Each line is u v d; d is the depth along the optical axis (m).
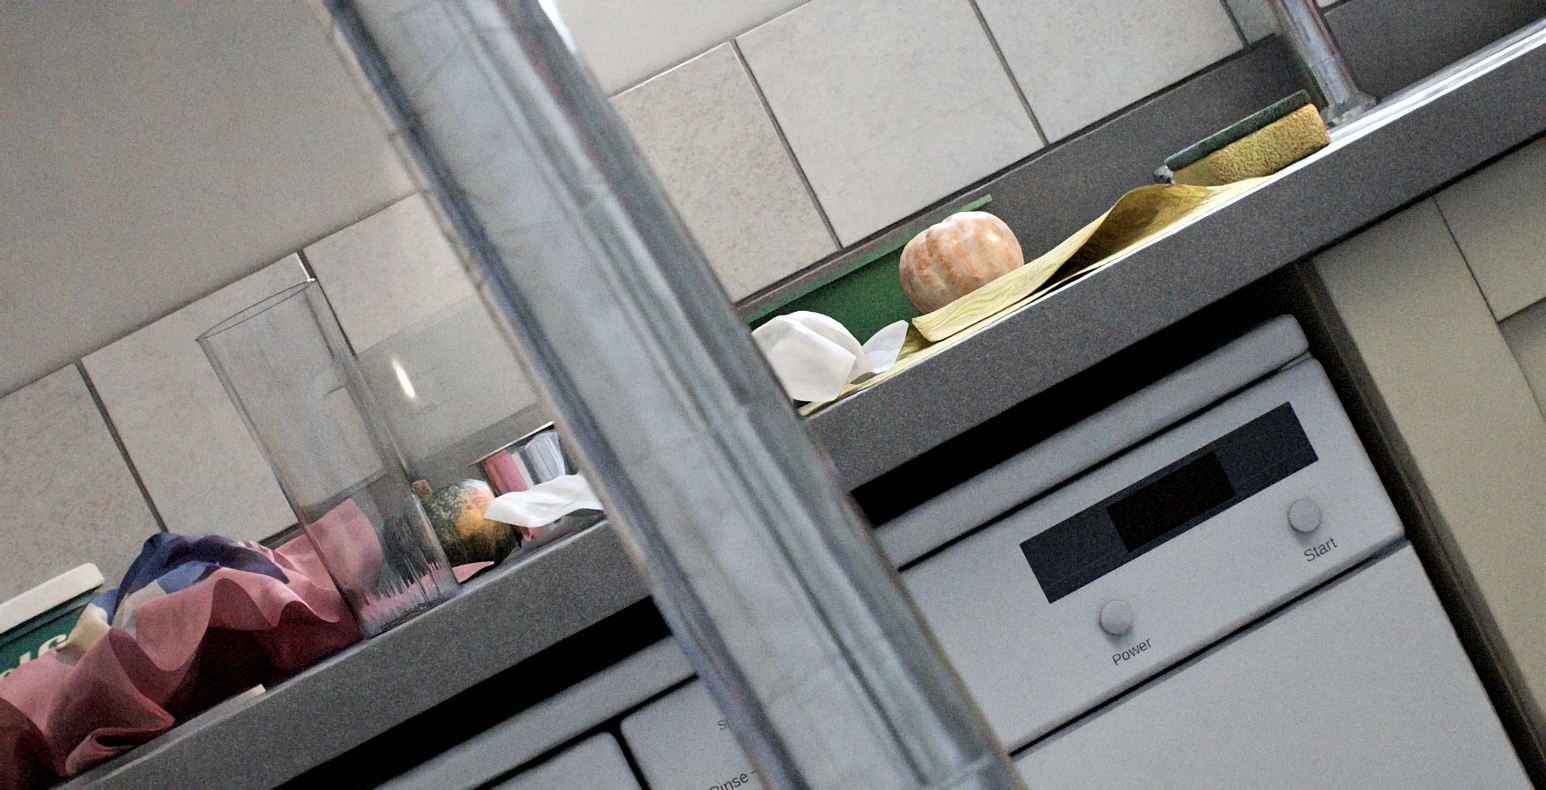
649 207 0.232
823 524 0.225
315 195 2.265
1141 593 1.734
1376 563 1.761
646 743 1.685
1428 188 1.740
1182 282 1.713
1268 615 1.758
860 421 1.679
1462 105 1.747
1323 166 1.731
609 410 0.227
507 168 0.232
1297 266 1.767
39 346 2.226
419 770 1.668
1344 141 1.799
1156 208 1.899
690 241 0.235
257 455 2.235
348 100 2.274
